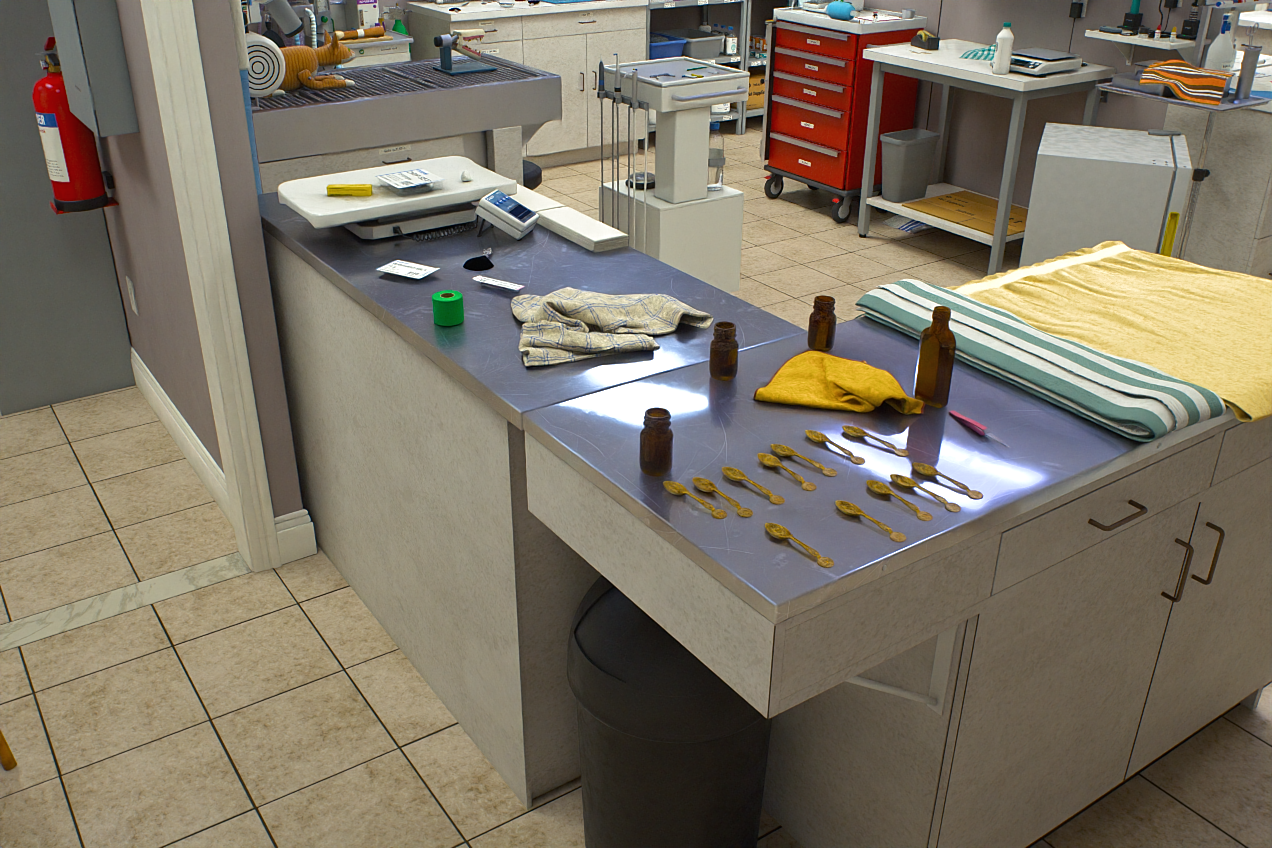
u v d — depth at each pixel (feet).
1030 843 6.816
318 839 7.261
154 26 7.908
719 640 4.879
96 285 12.561
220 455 10.404
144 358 12.561
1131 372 6.068
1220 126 13.852
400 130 13.320
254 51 10.721
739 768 6.385
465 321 7.028
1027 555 5.413
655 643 6.002
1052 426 5.816
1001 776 6.232
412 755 7.937
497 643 7.170
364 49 18.996
